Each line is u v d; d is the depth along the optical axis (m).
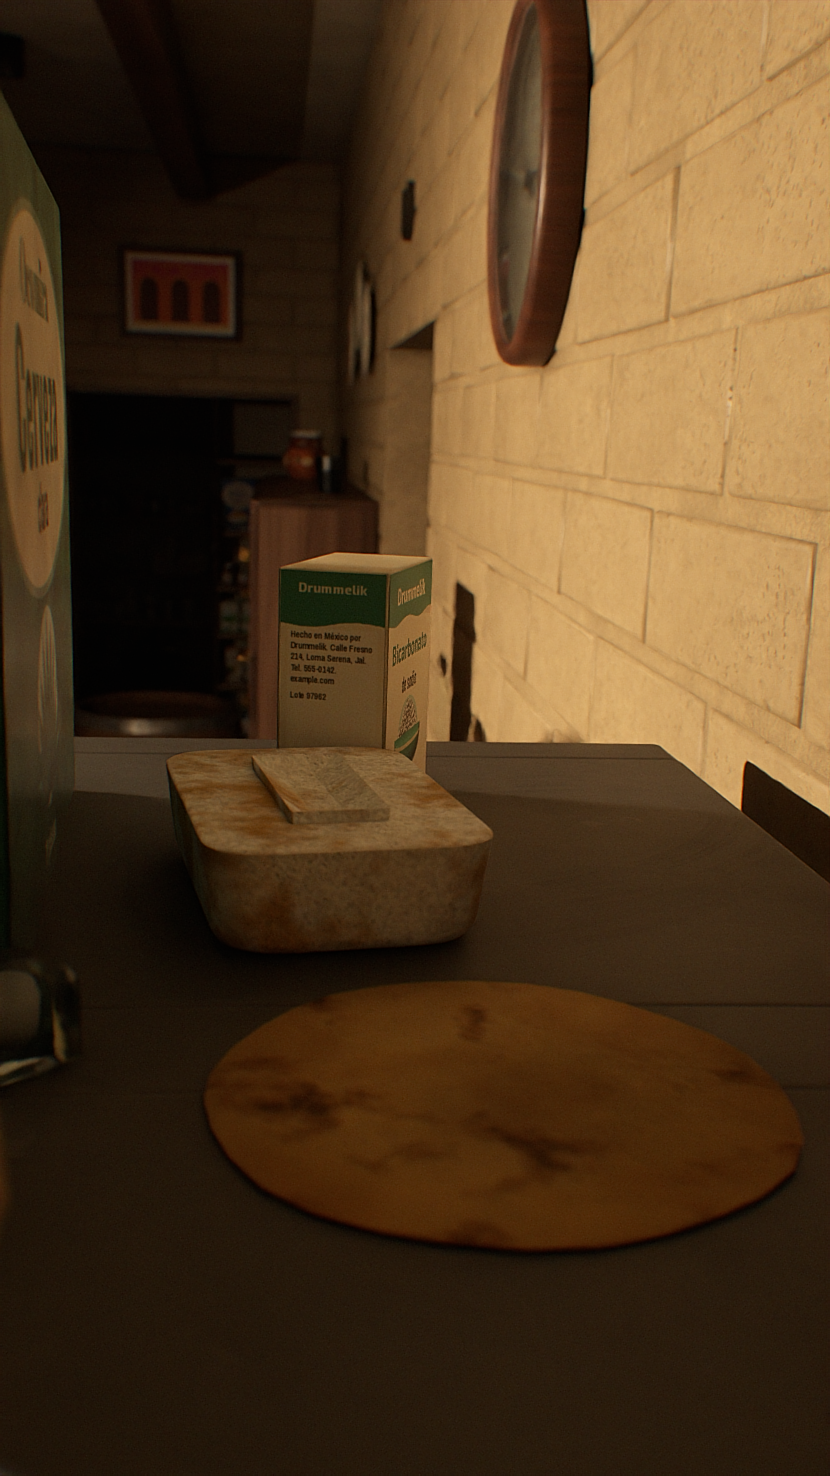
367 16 3.670
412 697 0.623
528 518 1.440
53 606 0.525
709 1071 0.372
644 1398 0.251
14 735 0.390
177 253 5.638
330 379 5.806
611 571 1.086
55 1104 0.348
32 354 0.456
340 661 0.576
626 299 1.053
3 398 0.373
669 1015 0.412
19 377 0.414
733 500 0.813
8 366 0.386
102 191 5.590
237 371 5.768
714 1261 0.292
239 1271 0.283
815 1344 0.268
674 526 0.916
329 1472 0.231
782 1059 0.386
